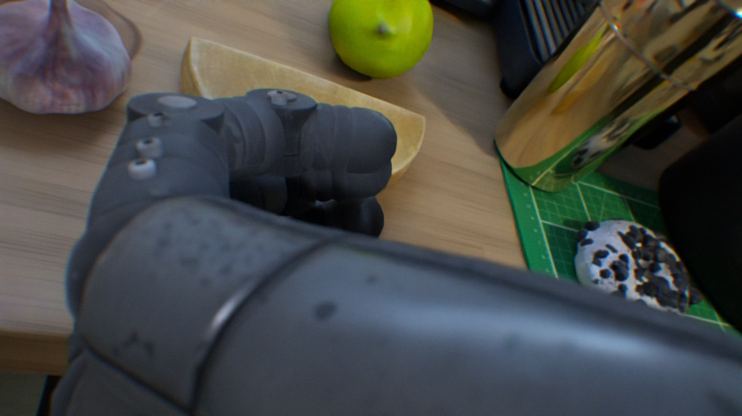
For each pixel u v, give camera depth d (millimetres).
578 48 335
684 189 438
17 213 226
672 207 441
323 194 119
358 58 344
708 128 610
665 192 456
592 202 421
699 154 447
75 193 242
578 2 514
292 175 101
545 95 358
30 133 248
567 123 350
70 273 51
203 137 75
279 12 380
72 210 237
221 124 85
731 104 602
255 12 368
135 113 80
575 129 350
